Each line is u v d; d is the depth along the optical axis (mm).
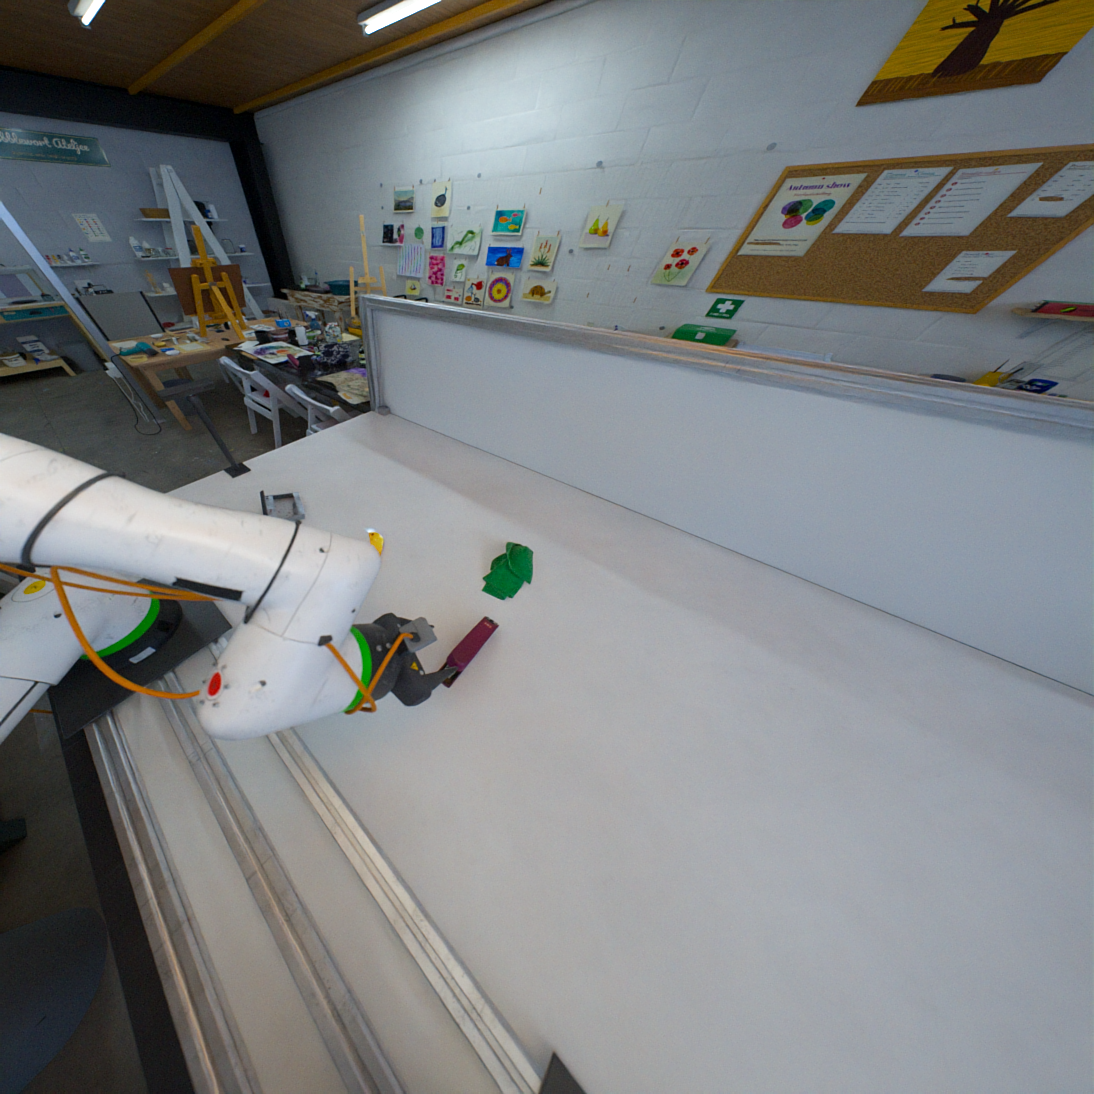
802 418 586
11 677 395
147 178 3664
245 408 3053
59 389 3423
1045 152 1347
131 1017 334
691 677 582
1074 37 1208
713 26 1670
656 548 816
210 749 484
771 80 1653
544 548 817
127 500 279
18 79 2793
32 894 829
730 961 357
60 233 3471
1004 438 464
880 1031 326
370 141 3150
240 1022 331
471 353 959
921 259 1663
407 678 418
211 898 392
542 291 2908
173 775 480
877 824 439
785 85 1636
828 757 494
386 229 3572
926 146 1502
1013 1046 320
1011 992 343
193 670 593
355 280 4120
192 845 425
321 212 4065
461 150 2706
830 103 1588
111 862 416
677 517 851
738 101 1748
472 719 533
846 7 1440
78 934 731
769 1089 304
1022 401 416
